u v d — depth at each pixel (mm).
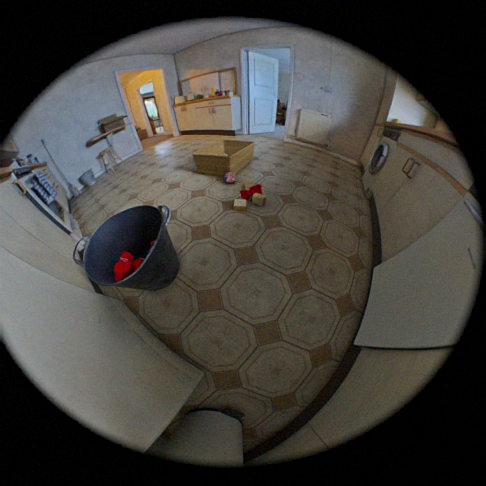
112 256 556
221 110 1702
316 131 1449
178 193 1068
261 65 889
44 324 88
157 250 431
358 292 549
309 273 645
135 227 625
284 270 665
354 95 607
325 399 213
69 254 479
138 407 82
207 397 318
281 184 1083
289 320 525
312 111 1191
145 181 1272
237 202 898
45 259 259
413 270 238
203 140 2069
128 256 571
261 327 518
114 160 1716
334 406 132
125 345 266
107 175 1660
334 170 1316
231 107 1582
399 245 380
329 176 1209
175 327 525
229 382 371
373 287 441
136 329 404
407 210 360
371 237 742
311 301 563
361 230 782
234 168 1098
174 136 2632
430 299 117
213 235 805
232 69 980
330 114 1103
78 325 183
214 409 267
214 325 533
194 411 249
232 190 1045
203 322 541
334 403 145
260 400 300
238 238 786
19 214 166
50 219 460
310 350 427
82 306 259
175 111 2014
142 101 2194
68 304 208
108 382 102
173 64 924
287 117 1518
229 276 664
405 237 348
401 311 212
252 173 1198
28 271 123
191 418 195
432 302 105
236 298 601
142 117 2730
